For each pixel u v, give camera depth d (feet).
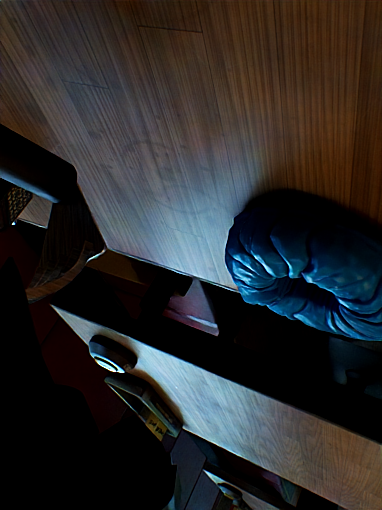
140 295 4.565
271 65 0.666
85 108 0.944
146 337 2.225
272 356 6.668
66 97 0.944
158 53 0.743
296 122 0.727
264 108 0.734
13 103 1.051
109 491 0.378
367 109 0.653
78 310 2.384
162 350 2.175
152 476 0.400
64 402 0.395
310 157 0.772
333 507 11.353
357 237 0.816
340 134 0.708
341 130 0.701
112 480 0.432
